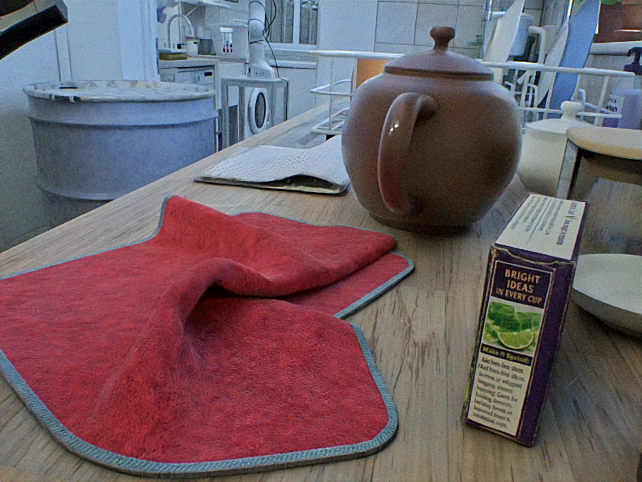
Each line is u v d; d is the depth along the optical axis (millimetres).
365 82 383
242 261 291
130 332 231
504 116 348
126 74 2285
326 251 321
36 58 2080
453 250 358
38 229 2209
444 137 336
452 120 335
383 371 219
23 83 2030
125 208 405
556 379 220
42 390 190
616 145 304
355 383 206
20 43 481
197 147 1721
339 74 2066
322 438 176
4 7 481
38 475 135
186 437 171
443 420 192
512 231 178
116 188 1588
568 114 484
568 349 243
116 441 165
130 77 2318
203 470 160
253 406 189
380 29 1969
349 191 488
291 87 5565
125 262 301
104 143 1533
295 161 509
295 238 351
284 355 216
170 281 282
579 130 358
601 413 200
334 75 2071
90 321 238
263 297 270
